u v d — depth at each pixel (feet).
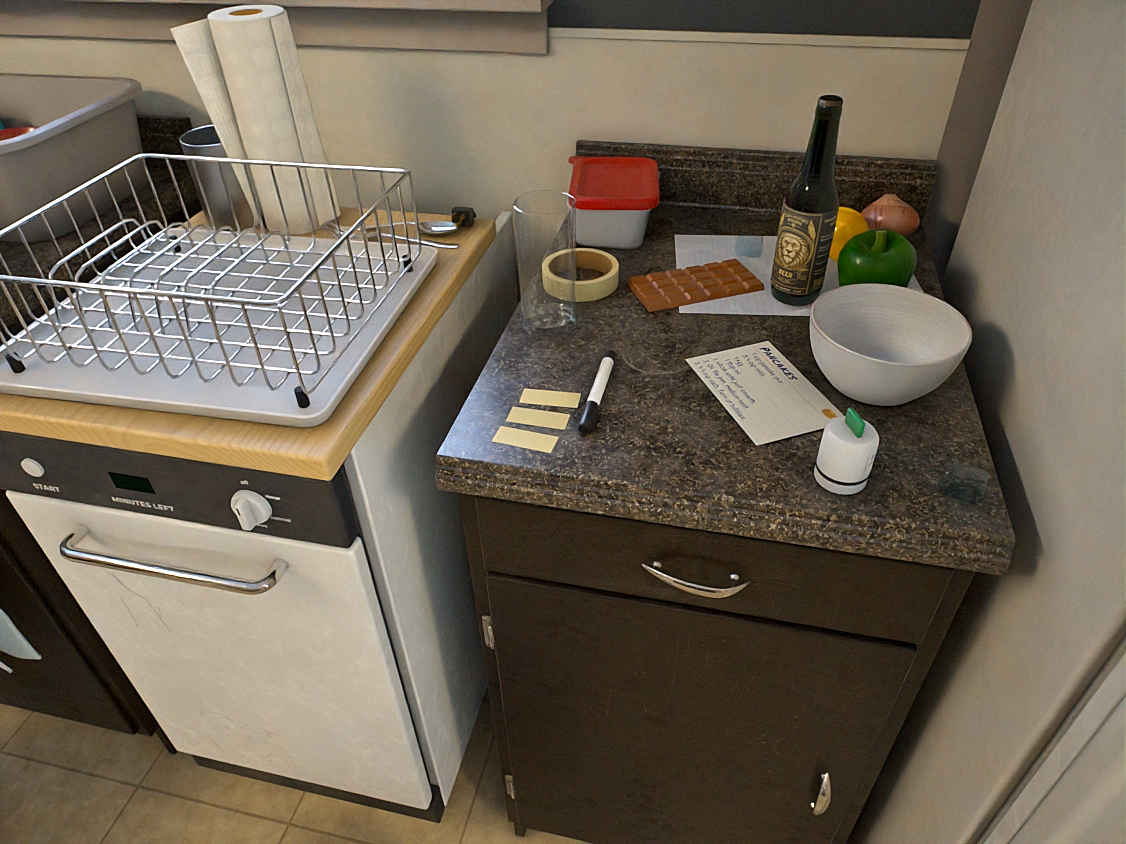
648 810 3.586
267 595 2.965
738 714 2.935
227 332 2.920
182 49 3.209
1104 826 1.752
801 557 2.342
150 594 3.169
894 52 3.212
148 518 2.829
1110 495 1.798
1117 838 1.770
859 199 3.548
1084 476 1.934
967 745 2.475
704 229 3.561
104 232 2.975
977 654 2.490
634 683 2.966
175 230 3.537
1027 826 1.999
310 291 3.154
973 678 2.498
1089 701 1.789
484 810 4.453
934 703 2.846
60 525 2.995
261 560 2.824
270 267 3.328
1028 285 2.459
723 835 3.569
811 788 3.142
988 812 2.291
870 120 3.394
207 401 2.580
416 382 3.024
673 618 2.666
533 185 3.948
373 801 4.125
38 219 3.535
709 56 3.384
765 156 3.550
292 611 2.995
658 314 2.982
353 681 3.231
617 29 3.393
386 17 3.559
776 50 3.309
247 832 4.387
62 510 2.925
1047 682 1.990
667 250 3.404
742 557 2.400
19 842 4.372
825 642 2.560
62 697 4.368
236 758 4.039
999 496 2.172
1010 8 3.028
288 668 3.292
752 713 2.909
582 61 3.519
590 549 2.542
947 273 3.408
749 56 3.347
